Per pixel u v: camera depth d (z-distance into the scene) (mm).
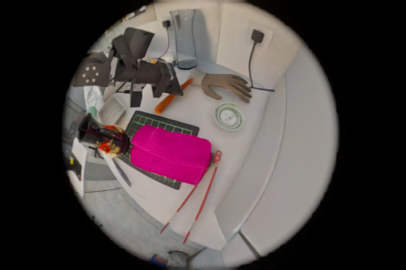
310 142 54
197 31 263
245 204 104
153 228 755
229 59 328
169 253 560
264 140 175
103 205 755
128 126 261
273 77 269
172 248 635
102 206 742
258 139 211
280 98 177
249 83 334
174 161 219
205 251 586
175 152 228
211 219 180
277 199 61
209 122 269
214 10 145
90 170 229
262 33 130
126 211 803
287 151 89
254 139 253
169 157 221
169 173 215
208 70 355
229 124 258
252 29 145
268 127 186
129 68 129
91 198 738
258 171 133
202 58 397
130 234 642
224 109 274
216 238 155
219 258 369
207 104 291
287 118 120
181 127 260
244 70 334
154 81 188
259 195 93
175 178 212
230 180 216
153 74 172
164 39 362
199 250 640
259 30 135
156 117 271
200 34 273
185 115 277
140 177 214
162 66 177
